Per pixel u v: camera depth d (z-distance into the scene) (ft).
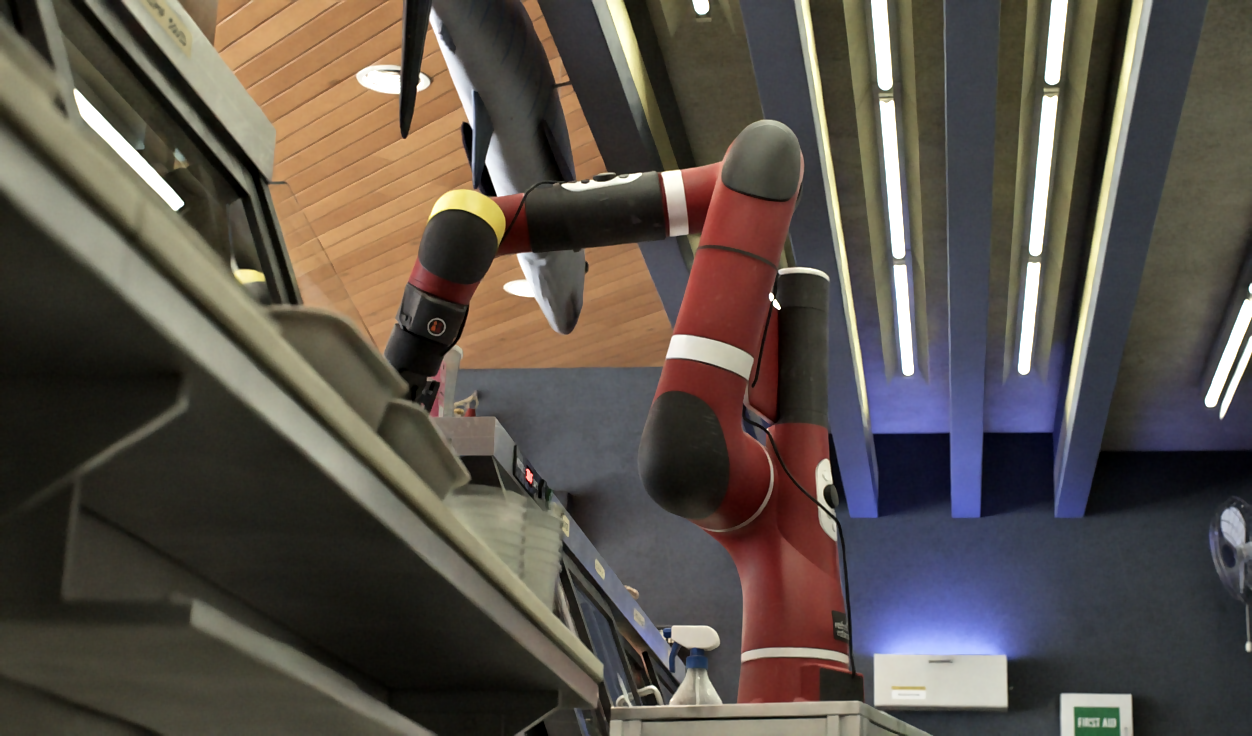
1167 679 26.930
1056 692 27.091
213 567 4.806
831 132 18.847
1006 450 28.093
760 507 9.018
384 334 27.949
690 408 8.612
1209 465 27.633
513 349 28.500
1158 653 27.040
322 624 5.480
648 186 9.390
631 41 15.739
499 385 29.430
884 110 17.705
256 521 4.330
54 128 2.699
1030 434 28.107
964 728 27.134
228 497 4.132
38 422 3.340
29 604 3.284
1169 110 15.379
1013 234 20.032
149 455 3.833
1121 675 27.030
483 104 15.044
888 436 28.389
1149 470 27.732
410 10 13.071
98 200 2.850
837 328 20.474
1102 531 27.594
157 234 3.045
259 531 4.421
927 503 28.047
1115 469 27.803
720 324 8.674
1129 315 19.809
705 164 19.653
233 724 4.371
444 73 19.277
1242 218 19.780
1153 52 14.478
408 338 9.006
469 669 6.123
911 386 26.269
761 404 9.040
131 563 4.500
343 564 4.723
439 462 4.763
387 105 20.075
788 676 8.733
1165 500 27.588
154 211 3.039
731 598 28.075
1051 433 28.068
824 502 9.062
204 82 6.881
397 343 9.029
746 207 8.806
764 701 8.732
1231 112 17.517
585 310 26.593
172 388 3.322
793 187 8.888
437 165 21.633
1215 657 26.920
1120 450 27.821
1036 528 27.735
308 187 22.396
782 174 8.865
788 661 8.757
